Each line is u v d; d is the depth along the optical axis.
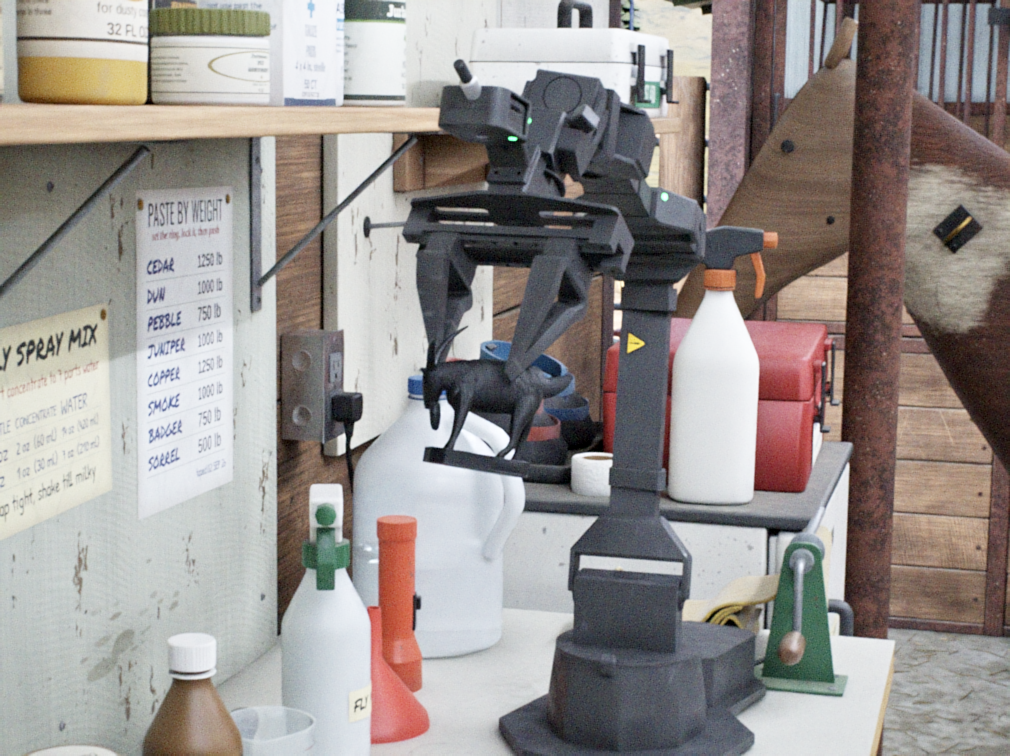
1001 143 5.112
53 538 1.438
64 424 1.444
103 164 1.486
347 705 1.634
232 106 1.315
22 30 1.156
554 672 1.614
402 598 1.745
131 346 1.550
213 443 1.721
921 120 2.968
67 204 1.432
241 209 1.758
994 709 4.656
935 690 4.802
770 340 2.284
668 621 1.590
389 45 1.671
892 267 2.543
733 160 5.188
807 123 3.009
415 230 1.250
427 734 1.643
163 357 1.609
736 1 5.126
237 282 1.757
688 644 1.616
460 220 1.258
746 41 5.134
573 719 1.583
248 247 1.778
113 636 1.546
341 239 2.026
